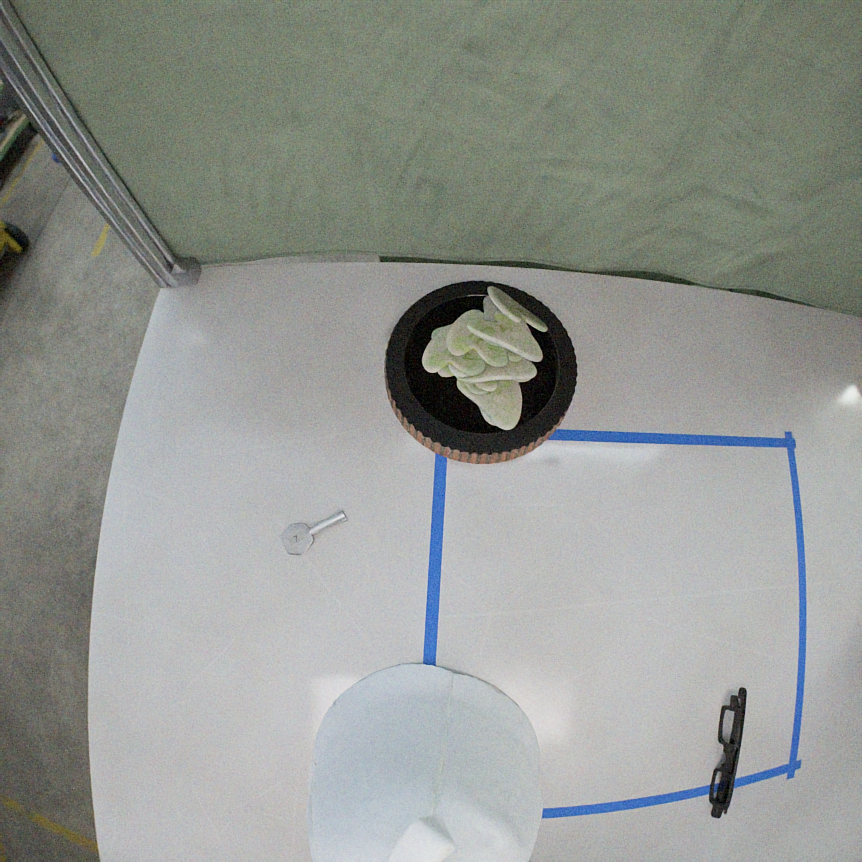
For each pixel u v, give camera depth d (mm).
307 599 431
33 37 215
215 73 303
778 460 470
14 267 1725
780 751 359
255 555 445
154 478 470
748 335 524
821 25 200
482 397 465
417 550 447
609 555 442
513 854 214
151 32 250
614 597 428
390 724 329
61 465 1392
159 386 506
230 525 454
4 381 1512
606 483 466
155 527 452
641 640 413
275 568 441
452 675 398
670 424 486
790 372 507
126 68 275
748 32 230
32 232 1798
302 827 351
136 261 1678
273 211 481
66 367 1522
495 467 473
